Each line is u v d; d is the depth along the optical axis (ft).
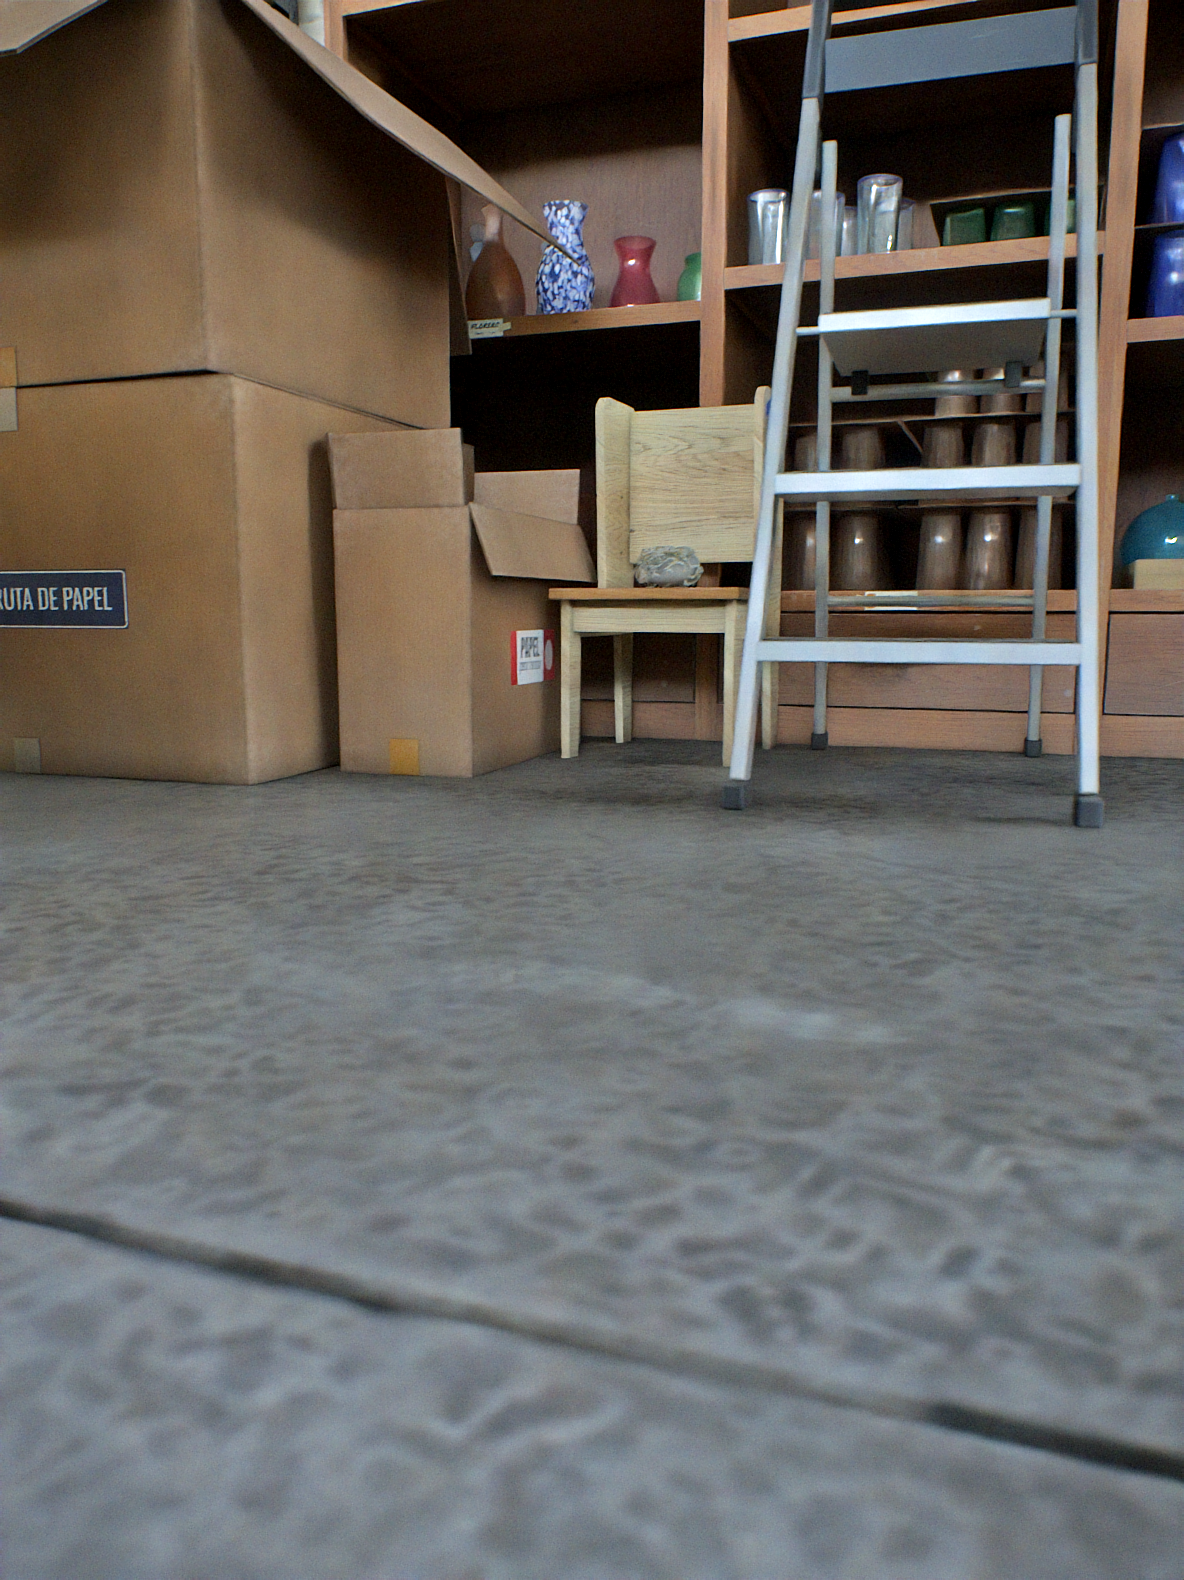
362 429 6.285
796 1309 1.393
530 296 9.360
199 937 2.973
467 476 7.515
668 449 7.066
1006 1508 1.085
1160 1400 1.233
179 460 5.379
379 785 5.551
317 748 6.029
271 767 5.661
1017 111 7.941
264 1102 1.977
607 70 8.522
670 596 6.148
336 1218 1.601
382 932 3.021
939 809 4.898
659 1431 1.186
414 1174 1.726
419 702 5.801
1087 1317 1.378
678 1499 1.095
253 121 5.399
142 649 5.592
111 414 5.467
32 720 5.868
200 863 3.840
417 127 5.998
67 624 5.708
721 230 7.001
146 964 2.746
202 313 5.189
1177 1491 1.106
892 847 4.111
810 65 5.469
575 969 2.711
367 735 5.918
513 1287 1.438
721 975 2.668
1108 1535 1.053
